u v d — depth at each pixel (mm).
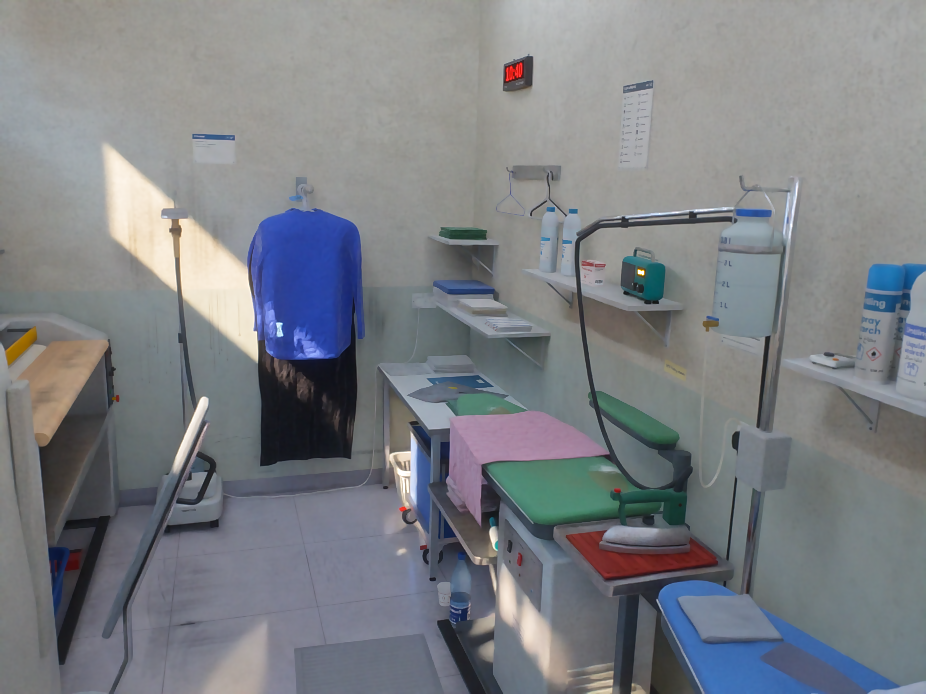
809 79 1914
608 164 2920
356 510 4320
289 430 4229
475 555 2798
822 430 1914
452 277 4548
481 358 4465
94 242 3951
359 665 2958
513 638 2581
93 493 4002
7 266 3860
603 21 2917
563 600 2286
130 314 4075
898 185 1673
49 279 3927
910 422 1666
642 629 2395
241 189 4103
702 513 2417
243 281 4207
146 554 2049
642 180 2689
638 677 2432
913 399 1446
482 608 3383
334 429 4318
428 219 4432
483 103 4269
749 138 2138
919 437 1646
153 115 3906
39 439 2504
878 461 1752
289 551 3836
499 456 2594
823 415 1909
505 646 2661
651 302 2487
